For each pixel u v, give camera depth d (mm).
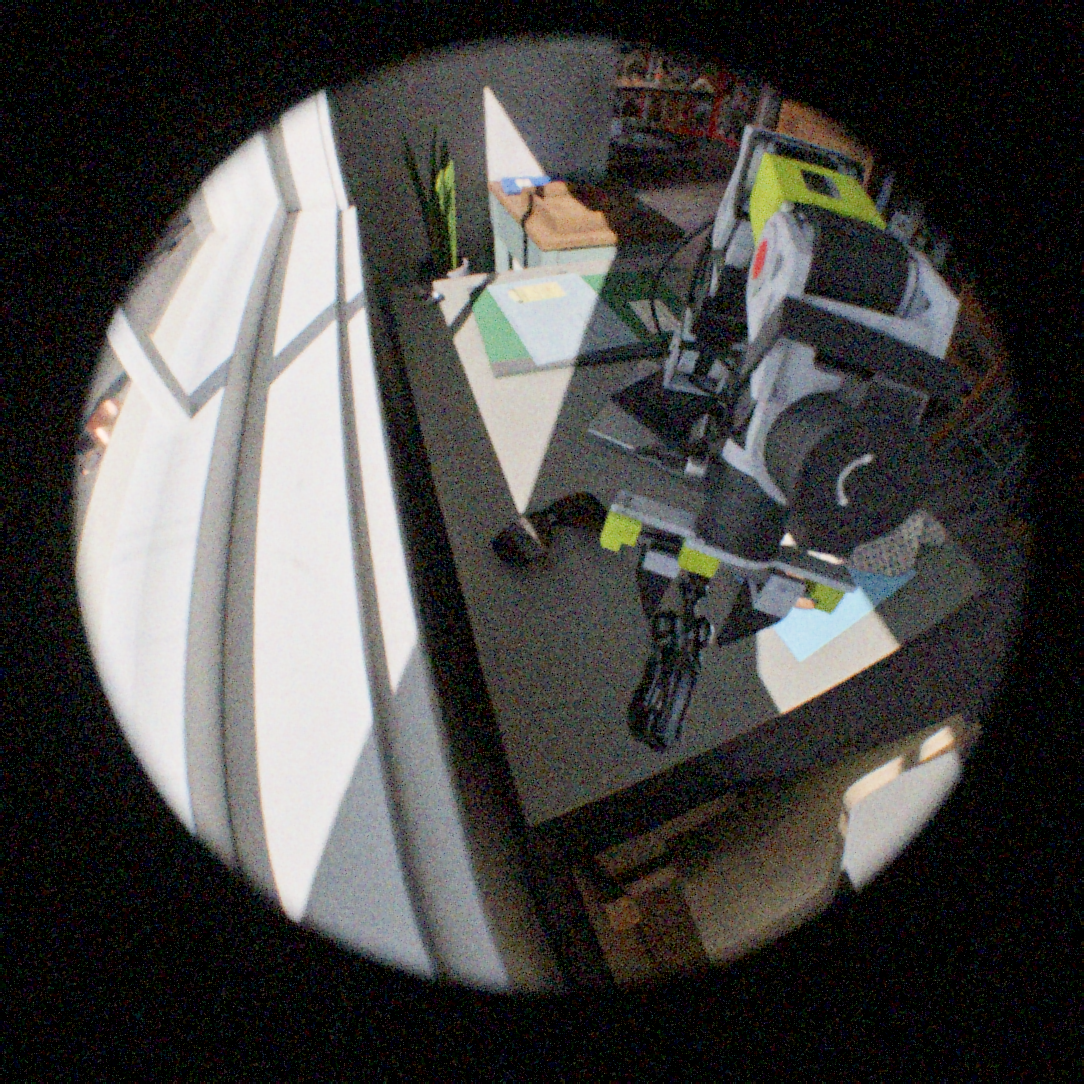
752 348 193
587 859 774
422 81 962
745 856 371
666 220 1088
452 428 636
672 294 891
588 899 751
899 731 1081
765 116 4298
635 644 455
